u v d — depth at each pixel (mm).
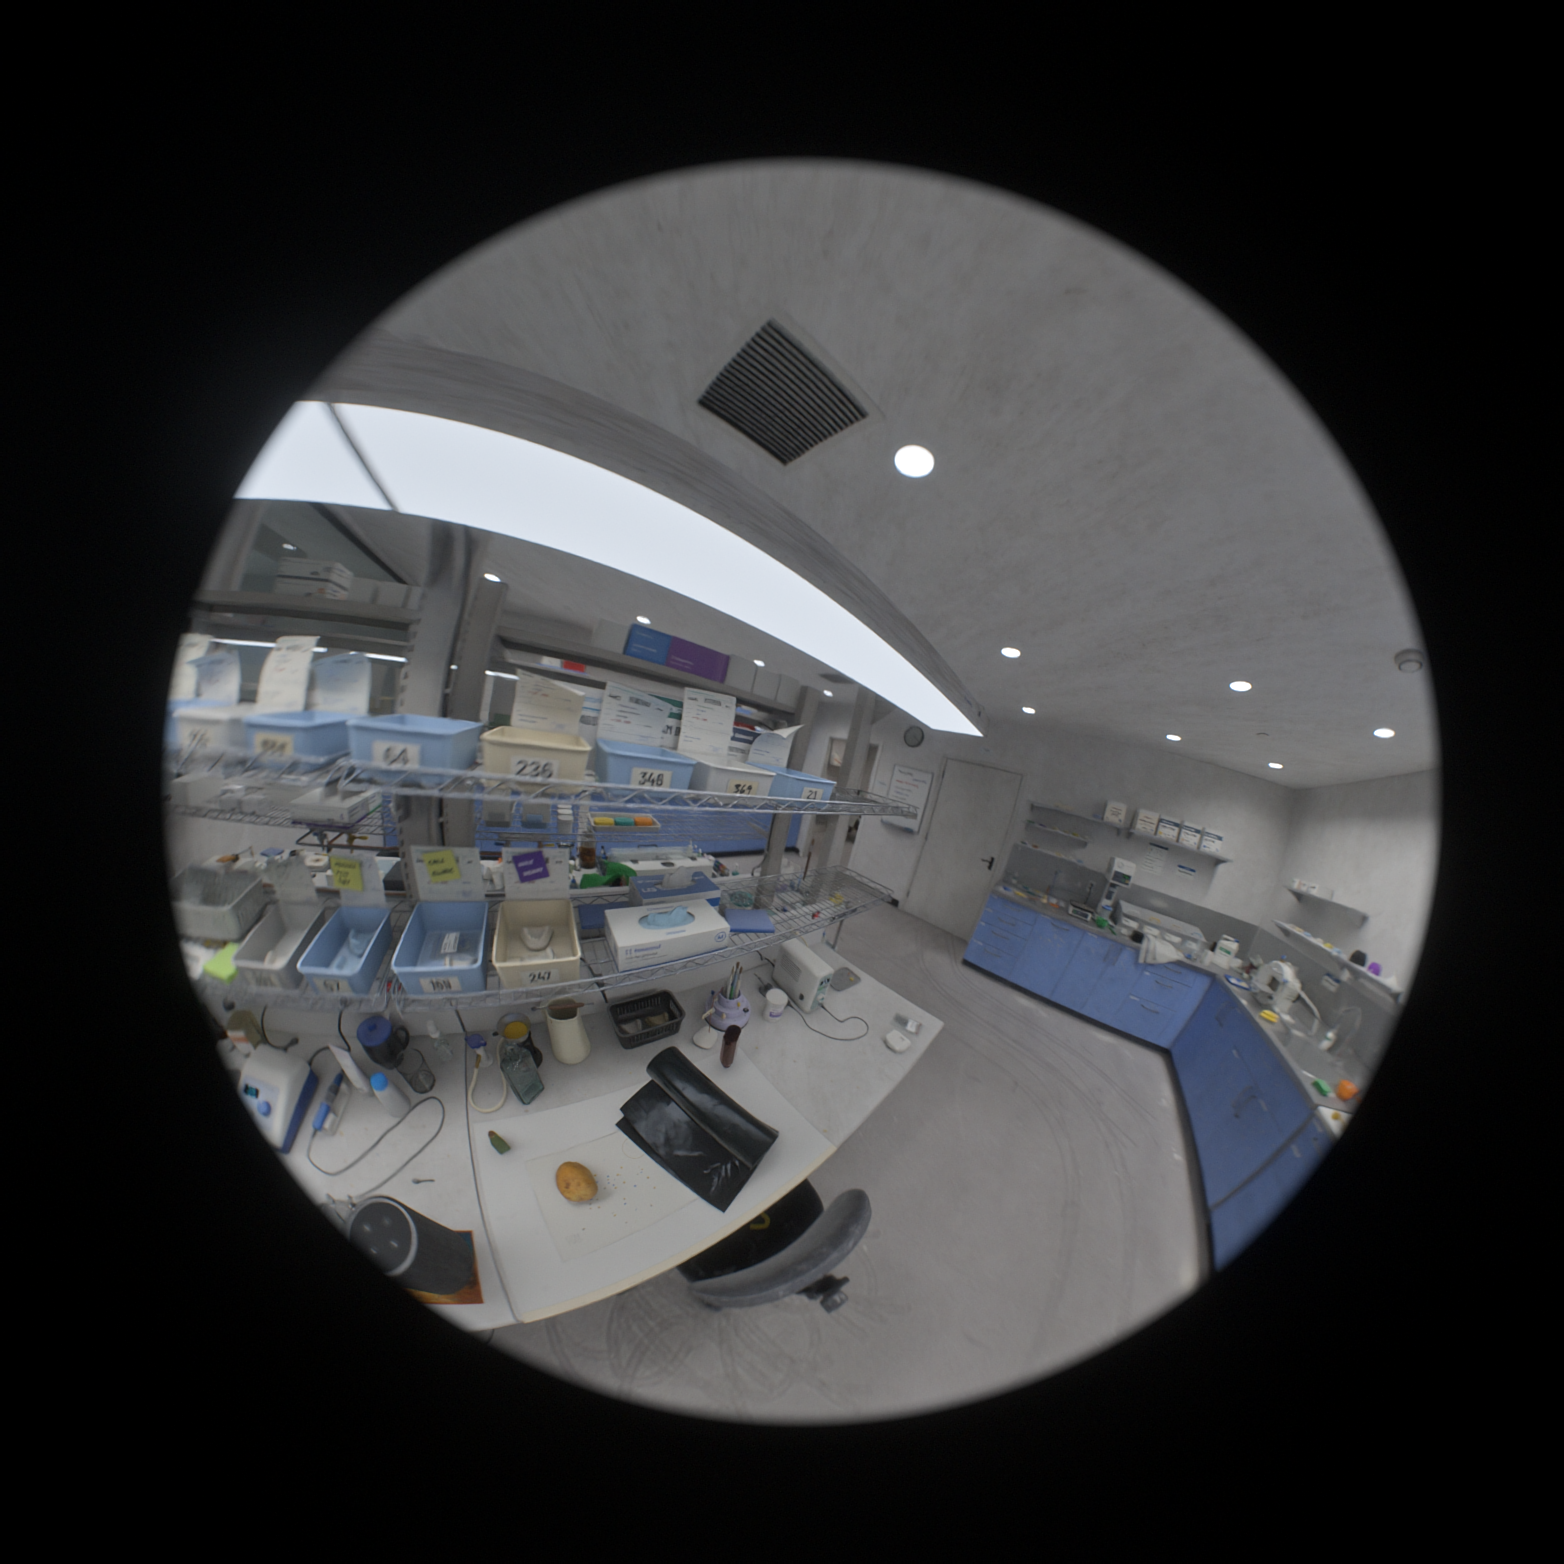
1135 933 1558
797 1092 601
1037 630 1203
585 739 518
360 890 210
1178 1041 995
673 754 568
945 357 235
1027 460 419
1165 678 965
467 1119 220
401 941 220
